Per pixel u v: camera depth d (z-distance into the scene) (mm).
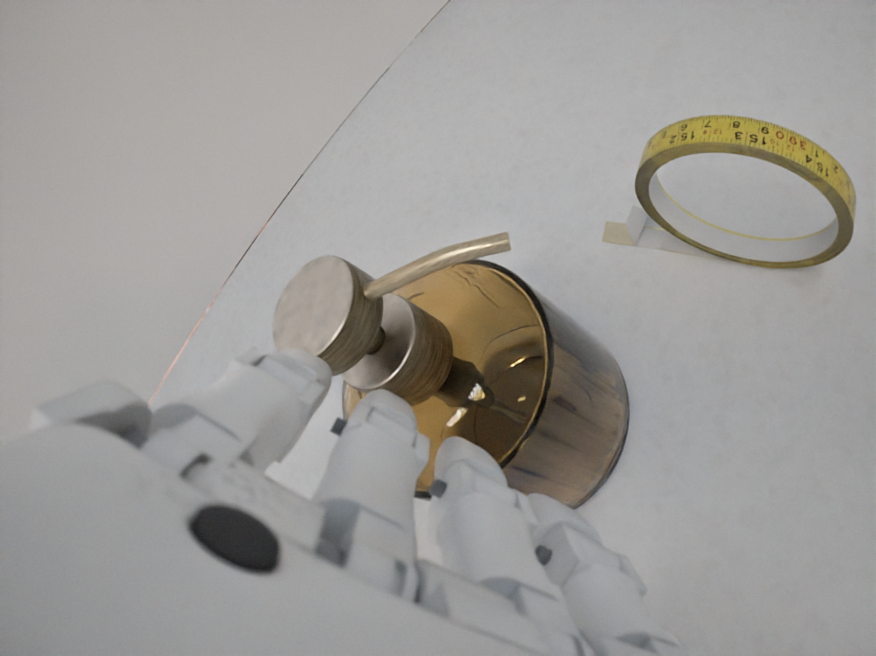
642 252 259
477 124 354
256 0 343
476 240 130
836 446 181
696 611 191
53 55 279
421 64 416
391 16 414
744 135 153
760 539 187
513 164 324
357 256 374
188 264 433
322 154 447
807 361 199
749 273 225
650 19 303
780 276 216
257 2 345
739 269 228
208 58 349
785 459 192
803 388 197
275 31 367
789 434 194
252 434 58
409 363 158
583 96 312
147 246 401
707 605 189
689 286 240
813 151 147
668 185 262
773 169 231
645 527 215
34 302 358
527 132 327
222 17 336
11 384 375
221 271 457
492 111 350
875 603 153
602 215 278
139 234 391
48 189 324
